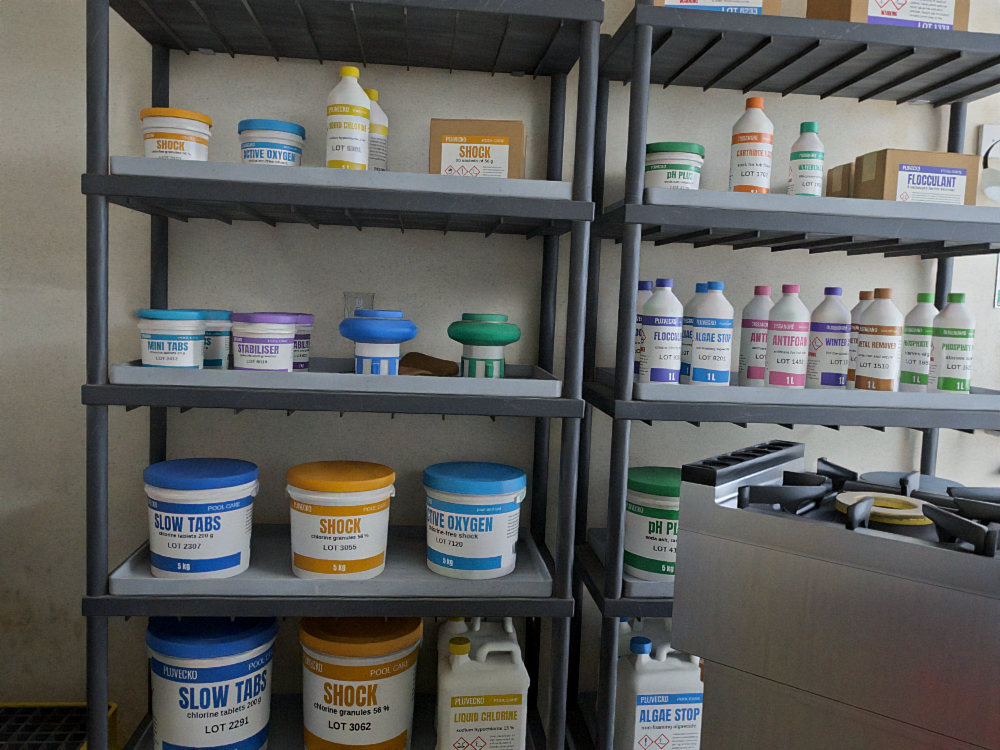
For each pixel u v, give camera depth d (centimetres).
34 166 193.0
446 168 171.7
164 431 197.2
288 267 200.9
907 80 188.3
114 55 192.7
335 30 173.5
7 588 200.8
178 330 165.0
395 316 174.1
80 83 192.5
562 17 160.1
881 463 221.0
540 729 203.0
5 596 200.9
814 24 165.1
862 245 186.0
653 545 181.1
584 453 207.0
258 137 167.8
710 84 200.0
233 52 192.3
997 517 123.2
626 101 205.7
